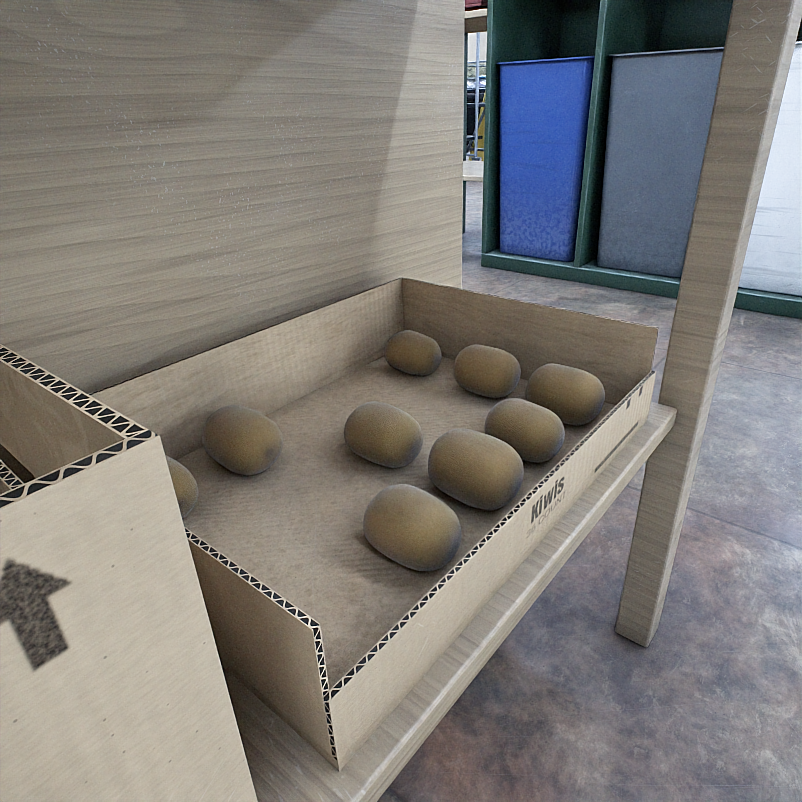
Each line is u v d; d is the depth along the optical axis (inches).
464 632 13.18
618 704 24.90
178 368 18.51
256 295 21.47
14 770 5.62
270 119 19.94
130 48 15.99
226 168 19.17
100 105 15.80
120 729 6.47
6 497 5.03
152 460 5.87
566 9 83.87
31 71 14.41
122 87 16.10
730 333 60.79
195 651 7.03
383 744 10.98
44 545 5.25
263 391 21.48
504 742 23.63
